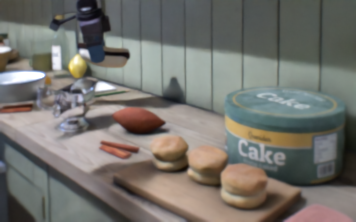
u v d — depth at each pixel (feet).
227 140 2.559
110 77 4.815
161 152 2.328
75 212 2.790
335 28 2.748
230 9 3.406
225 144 2.622
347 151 2.729
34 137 3.085
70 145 2.916
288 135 2.247
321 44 2.833
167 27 4.006
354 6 2.644
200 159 2.167
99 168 2.538
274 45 3.113
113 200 2.283
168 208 2.036
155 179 2.252
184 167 2.394
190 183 2.199
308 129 2.243
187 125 3.291
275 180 2.216
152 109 3.734
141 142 2.949
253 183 1.911
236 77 3.408
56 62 5.051
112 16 4.698
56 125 3.345
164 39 4.052
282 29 3.051
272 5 3.102
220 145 2.869
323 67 2.831
